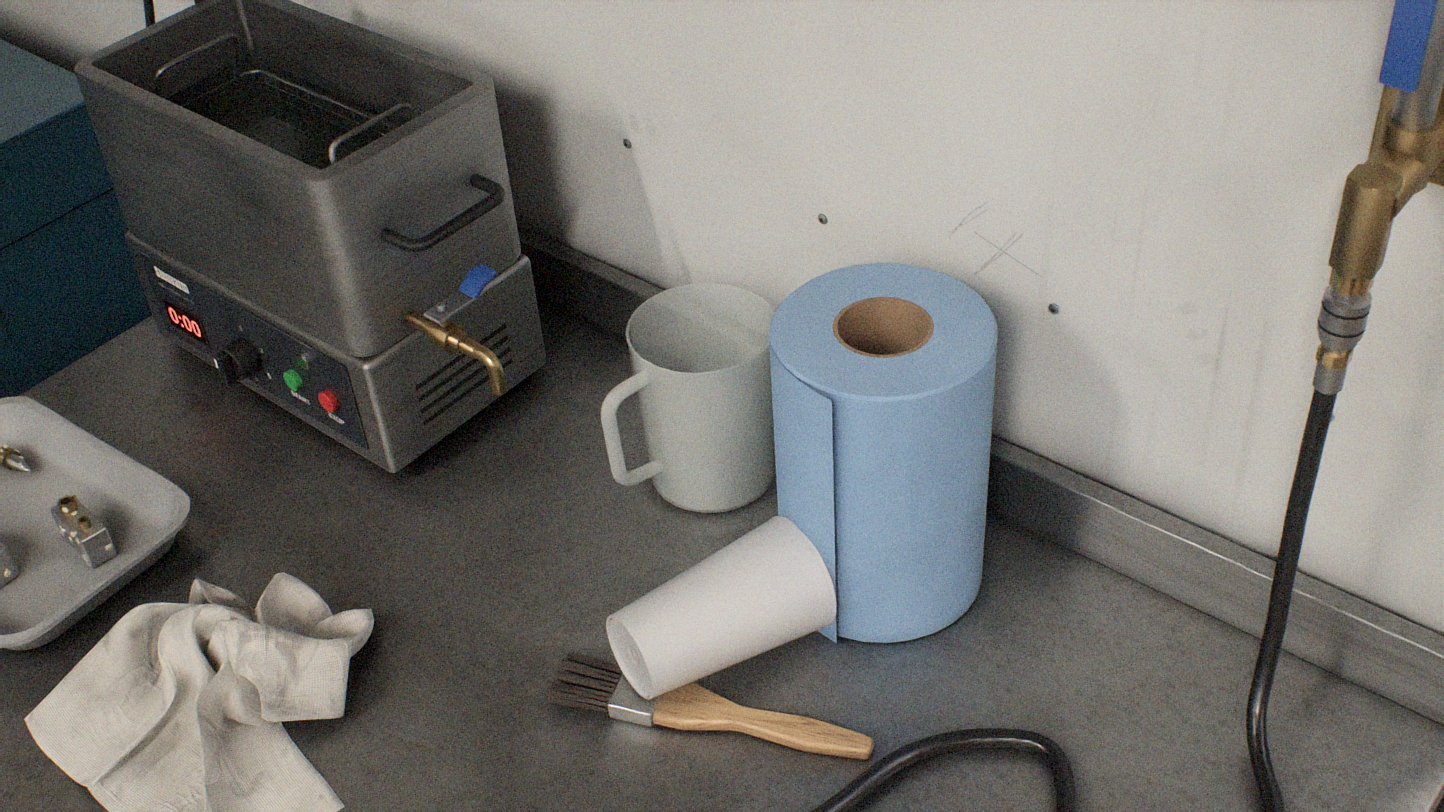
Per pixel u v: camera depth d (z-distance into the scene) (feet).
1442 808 3.683
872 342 3.535
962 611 3.716
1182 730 3.437
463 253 4.041
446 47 4.585
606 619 3.785
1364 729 3.406
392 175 3.746
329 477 4.231
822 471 3.365
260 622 3.588
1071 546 3.863
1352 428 3.261
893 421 3.241
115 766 3.492
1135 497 3.774
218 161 3.839
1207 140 3.118
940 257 3.764
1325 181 2.997
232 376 4.276
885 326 3.508
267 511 4.141
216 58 4.446
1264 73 2.958
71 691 3.655
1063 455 3.855
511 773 3.449
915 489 3.370
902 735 3.472
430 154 3.818
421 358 4.065
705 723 3.486
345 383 4.024
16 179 5.015
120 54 4.198
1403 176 2.619
